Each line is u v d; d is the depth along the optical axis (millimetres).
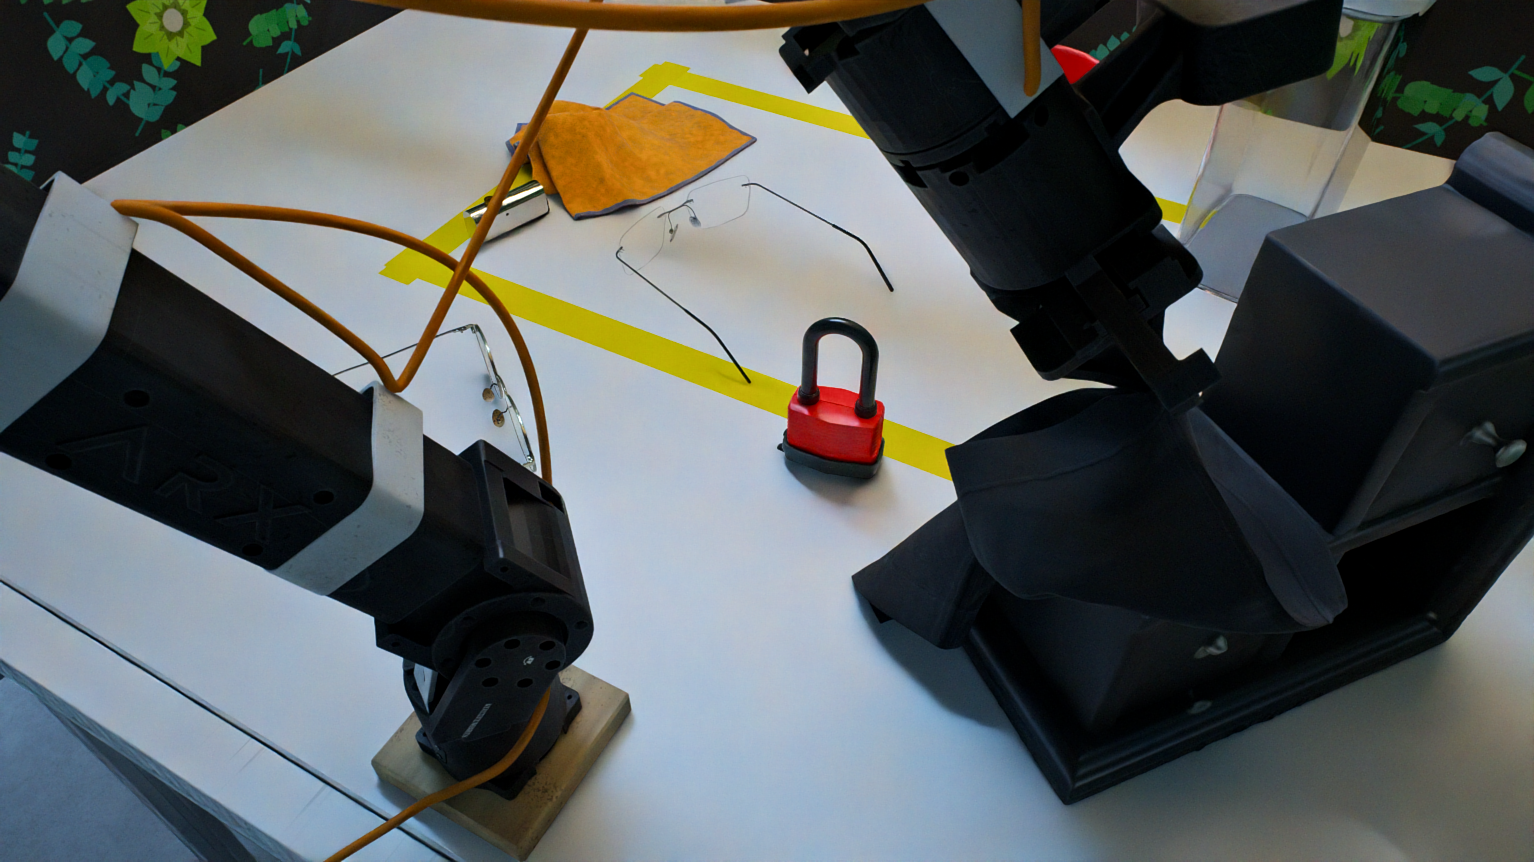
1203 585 378
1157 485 388
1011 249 319
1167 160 849
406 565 342
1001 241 317
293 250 758
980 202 305
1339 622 507
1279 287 411
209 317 298
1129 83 314
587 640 397
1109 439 417
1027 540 417
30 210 260
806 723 490
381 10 1025
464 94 925
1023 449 440
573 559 398
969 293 723
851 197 809
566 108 838
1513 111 807
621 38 1006
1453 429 400
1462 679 508
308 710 495
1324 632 503
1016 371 666
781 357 675
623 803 462
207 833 1154
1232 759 478
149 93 844
